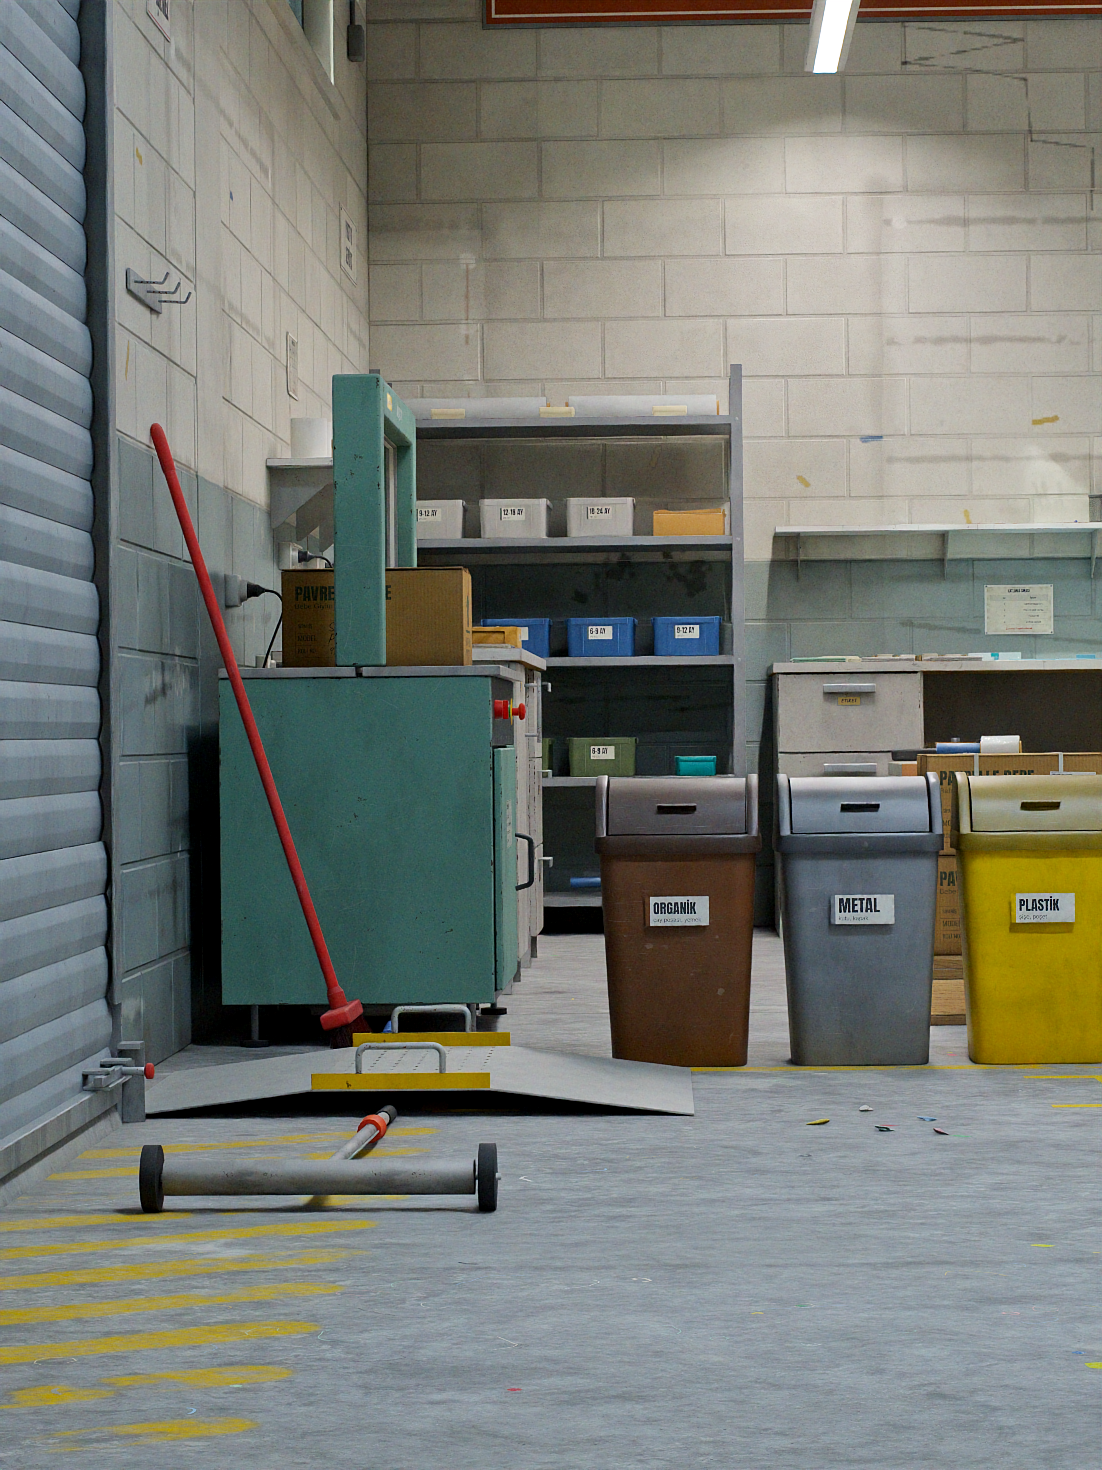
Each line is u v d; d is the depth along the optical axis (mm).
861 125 11557
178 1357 3626
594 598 11588
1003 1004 6693
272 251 8932
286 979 7210
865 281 11555
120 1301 3991
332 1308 3930
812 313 11561
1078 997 6687
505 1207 4758
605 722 11589
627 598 11584
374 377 7200
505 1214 4688
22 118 5323
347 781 7206
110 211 5833
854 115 11558
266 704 7212
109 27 5836
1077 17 11506
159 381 6994
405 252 11616
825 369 11559
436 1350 3655
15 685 5125
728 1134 5593
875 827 6703
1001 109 11538
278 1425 3262
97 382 5869
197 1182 4727
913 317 11549
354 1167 4724
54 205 5585
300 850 7209
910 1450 3117
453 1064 6309
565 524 11593
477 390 11604
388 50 11620
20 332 5236
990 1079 6421
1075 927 6680
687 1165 5198
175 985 7127
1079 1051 6692
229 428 8056
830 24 10517
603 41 11591
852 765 10820
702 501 11578
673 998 6718
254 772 7213
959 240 11543
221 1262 4283
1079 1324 3767
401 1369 3547
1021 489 11533
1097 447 11523
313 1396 3405
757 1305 3920
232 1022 7889
